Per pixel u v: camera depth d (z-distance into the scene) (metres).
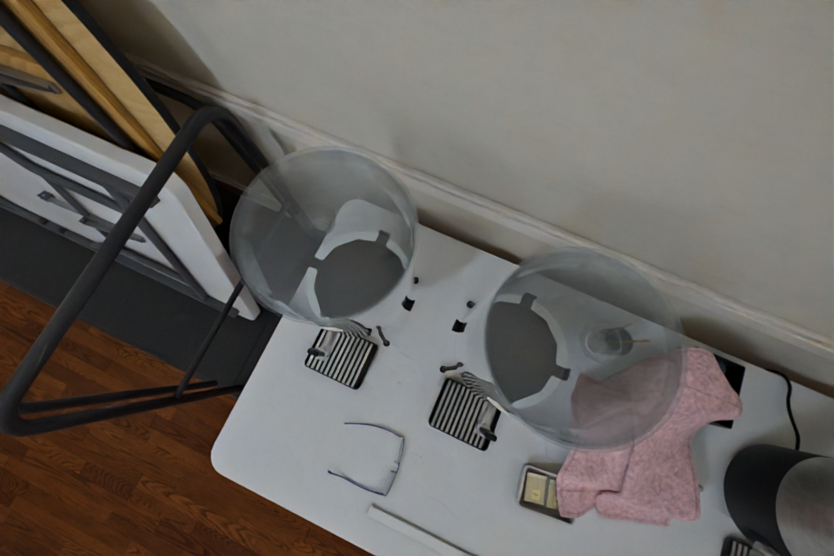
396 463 0.796
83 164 0.795
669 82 0.364
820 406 0.823
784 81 0.320
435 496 0.781
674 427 0.664
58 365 1.564
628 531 0.765
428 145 0.653
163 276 1.344
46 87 0.695
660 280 0.712
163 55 0.765
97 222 1.082
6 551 1.402
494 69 0.440
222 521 1.425
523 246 0.882
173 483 1.457
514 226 0.761
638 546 0.759
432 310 0.875
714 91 0.354
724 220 0.510
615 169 0.509
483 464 0.796
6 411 0.539
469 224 0.898
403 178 0.775
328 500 0.779
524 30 0.379
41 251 1.464
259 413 0.820
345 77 0.575
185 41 0.678
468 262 0.903
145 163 0.751
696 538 0.762
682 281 0.696
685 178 0.470
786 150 0.378
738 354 0.931
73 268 1.448
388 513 0.770
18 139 0.806
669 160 0.454
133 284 1.432
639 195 0.537
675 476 0.698
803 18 0.276
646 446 0.645
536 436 0.809
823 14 0.269
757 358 0.903
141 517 1.429
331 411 0.821
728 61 0.325
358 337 0.844
